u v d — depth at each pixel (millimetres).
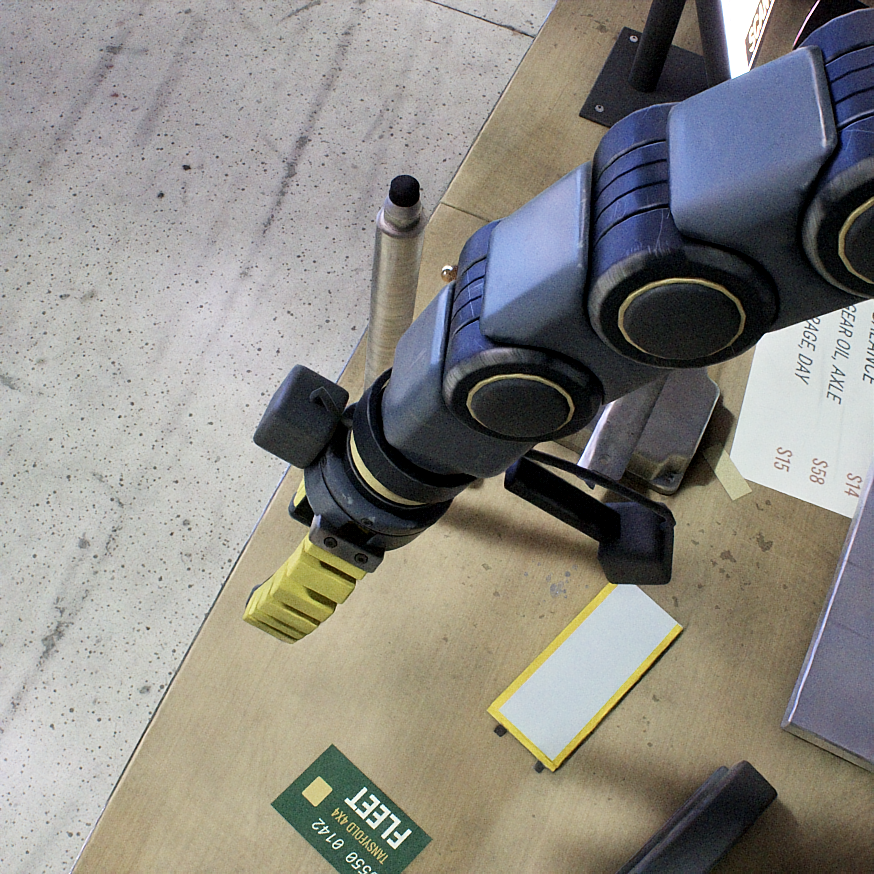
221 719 658
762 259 234
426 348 309
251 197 2064
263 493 1770
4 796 1488
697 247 233
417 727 670
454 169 2152
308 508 449
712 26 732
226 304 1939
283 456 367
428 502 348
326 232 2041
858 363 844
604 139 269
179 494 1752
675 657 710
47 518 1705
